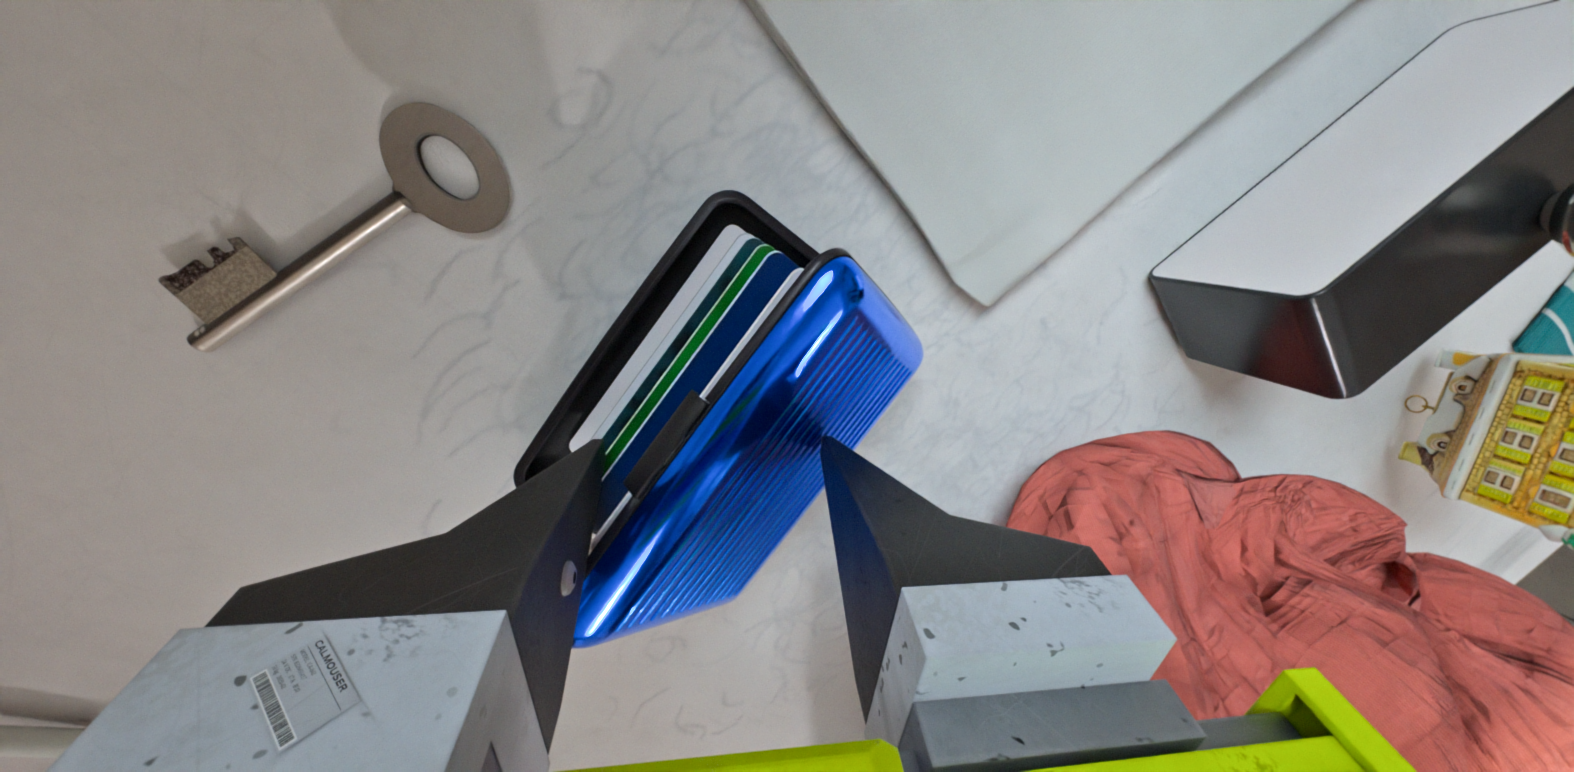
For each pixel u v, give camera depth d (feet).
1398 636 0.486
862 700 0.327
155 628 0.520
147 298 0.447
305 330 0.478
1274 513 0.589
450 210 0.466
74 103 0.404
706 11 0.475
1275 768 0.237
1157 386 0.700
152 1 0.398
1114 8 0.514
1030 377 0.655
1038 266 0.615
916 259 0.581
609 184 0.497
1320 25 0.562
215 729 0.186
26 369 0.443
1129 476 0.592
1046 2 0.500
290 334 0.476
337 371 0.492
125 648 0.519
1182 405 0.718
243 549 0.517
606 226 0.506
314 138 0.441
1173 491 0.609
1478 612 0.599
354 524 0.533
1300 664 0.505
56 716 0.523
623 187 0.500
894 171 0.518
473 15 0.441
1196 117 0.565
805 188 0.536
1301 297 0.480
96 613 0.505
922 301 0.596
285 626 0.219
